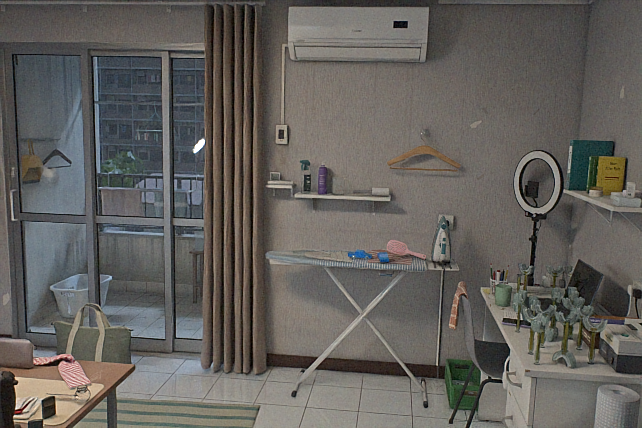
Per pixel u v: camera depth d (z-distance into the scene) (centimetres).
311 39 336.6
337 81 357.6
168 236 391.5
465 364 368.3
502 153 352.1
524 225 356.5
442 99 351.8
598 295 301.4
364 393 351.5
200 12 361.5
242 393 347.2
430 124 354.7
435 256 340.6
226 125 347.8
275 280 380.2
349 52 340.5
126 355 364.8
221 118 352.8
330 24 333.8
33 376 194.0
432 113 353.6
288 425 311.6
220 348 373.1
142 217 392.6
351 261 330.3
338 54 342.7
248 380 365.1
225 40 340.9
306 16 334.9
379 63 353.2
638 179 258.3
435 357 374.8
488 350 302.5
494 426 316.4
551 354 221.5
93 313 401.4
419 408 334.5
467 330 275.2
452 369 369.8
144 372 372.7
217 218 357.8
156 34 366.7
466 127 352.4
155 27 366.2
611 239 286.9
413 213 363.5
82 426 304.1
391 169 361.3
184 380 362.6
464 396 332.0
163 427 305.3
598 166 273.6
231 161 355.3
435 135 355.2
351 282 374.4
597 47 319.4
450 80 349.7
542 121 346.8
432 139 355.8
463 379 369.8
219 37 343.5
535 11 338.7
